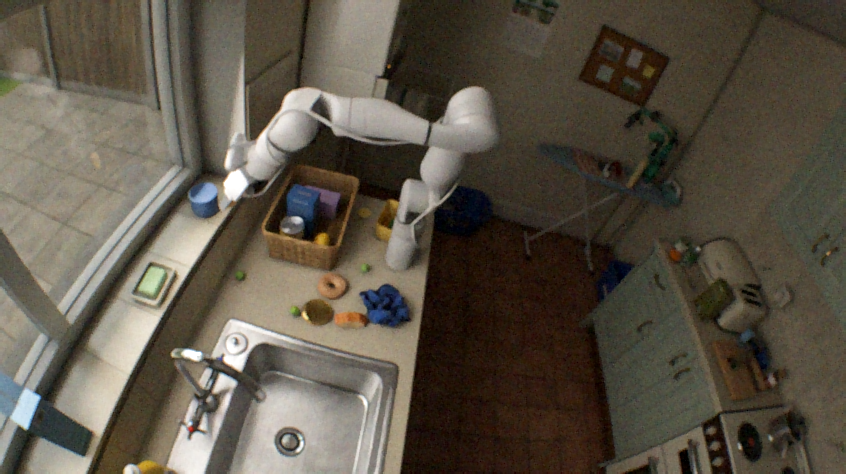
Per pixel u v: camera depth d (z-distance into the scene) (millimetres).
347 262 1160
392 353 965
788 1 1109
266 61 899
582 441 1710
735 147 1847
